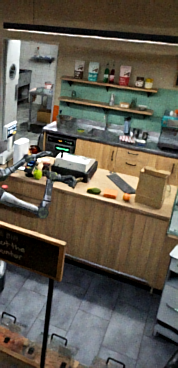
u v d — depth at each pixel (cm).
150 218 351.4
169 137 522.7
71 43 568.7
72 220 390.8
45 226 409.0
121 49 539.3
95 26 545.0
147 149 507.2
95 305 360.2
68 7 553.4
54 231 405.7
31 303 358.2
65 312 350.0
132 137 550.7
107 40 543.9
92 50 558.1
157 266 364.3
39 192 397.9
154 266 365.7
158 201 351.8
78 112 598.5
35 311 349.2
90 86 576.1
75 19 554.5
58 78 596.1
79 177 390.8
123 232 368.8
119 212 363.7
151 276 370.7
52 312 349.2
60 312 349.7
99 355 308.8
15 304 356.0
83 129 563.3
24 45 1029.1
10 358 179.3
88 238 389.3
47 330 162.0
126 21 524.2
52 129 565.8
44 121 826.6
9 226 152.7
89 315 348.1
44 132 573.4
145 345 320.4
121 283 390.9
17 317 341.4
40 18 577.6
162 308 314.0
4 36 614.2
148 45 521.6
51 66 1013.9
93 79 554.9
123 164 531.5
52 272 149.9
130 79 547.2
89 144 544.9
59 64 587.9
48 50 1003.1
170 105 533.2
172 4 492.5
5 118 676.8
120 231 369.9
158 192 349.1
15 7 589.8
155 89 523.1
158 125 549.6
